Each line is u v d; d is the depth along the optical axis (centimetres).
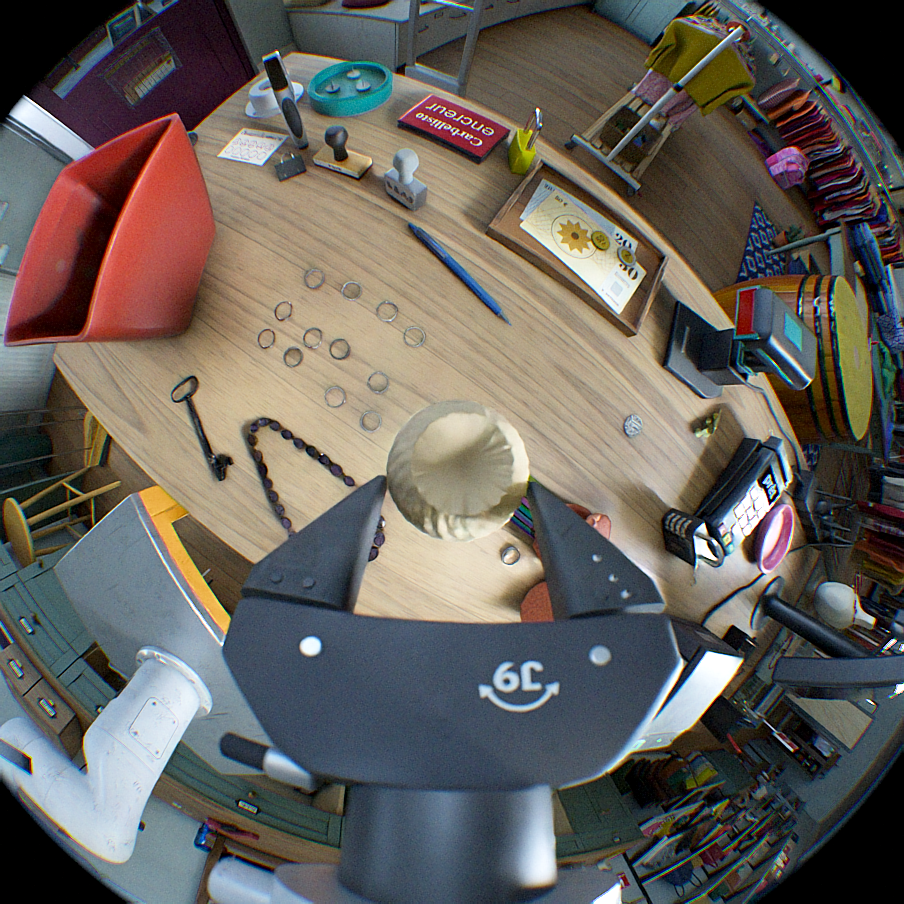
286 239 28.1
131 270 14.8
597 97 107.8
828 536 37.1
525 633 8.2
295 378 30.2
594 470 34.3
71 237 14.5
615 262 30.6
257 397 30.0
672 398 34.3
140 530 26.3
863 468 170.9
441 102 25.6
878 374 66.0
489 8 67.1
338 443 31.4
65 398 102.0
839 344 40.9
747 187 122.7
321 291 29.3
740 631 39.1
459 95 83.7
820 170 75.3
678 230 122.9
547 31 94.6
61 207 11.1
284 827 46.8
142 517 26.5
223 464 29.8
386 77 22.7
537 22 92.0
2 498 50.4
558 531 13.0
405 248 29.5
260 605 8.4
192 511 30.6
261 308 28.9
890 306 47.1
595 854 63.4
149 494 28.9
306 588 9.9
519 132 24.6
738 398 35.5
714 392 33.4
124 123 47.5
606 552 11.7
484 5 35.4
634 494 35.2
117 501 113.3
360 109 25.0
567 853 65.3
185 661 28.7
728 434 36.0
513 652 7.7
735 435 36.2
